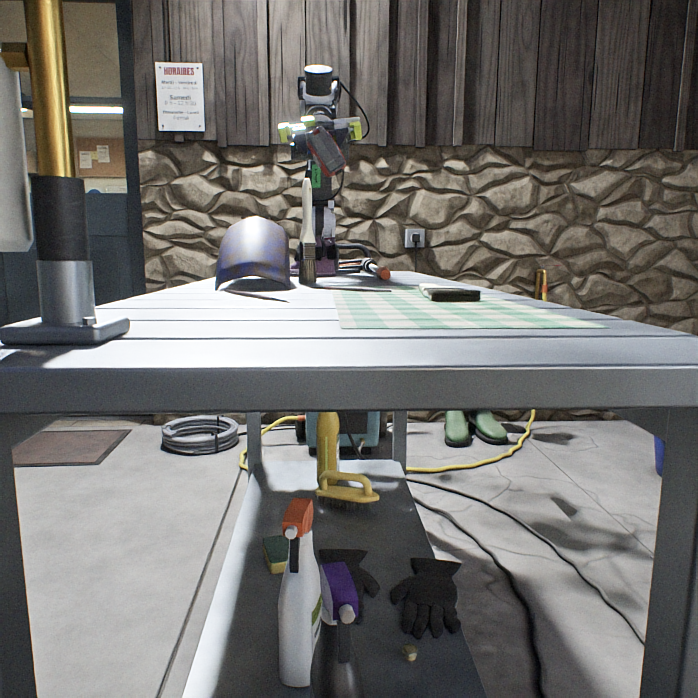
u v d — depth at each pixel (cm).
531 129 257.4
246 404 28.4
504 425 275.5
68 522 175.2
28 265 272.4
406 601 101.1
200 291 79.7
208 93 247.6
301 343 35.1
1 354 30.9
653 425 37.6
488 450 240.7
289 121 251.5
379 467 165.6
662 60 255.3
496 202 263.0
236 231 88.6
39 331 33.5
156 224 256.6
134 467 219.9
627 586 143.0
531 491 199.6
